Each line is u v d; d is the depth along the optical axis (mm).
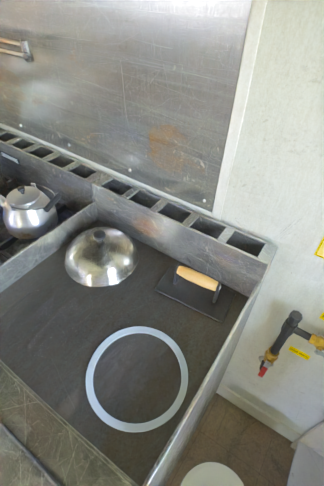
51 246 929
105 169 1048
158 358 710
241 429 1399
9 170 1261
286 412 1265
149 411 627
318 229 714
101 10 713
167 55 686
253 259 754
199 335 756
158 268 913
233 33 581
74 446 602
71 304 812
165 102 759
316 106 572
